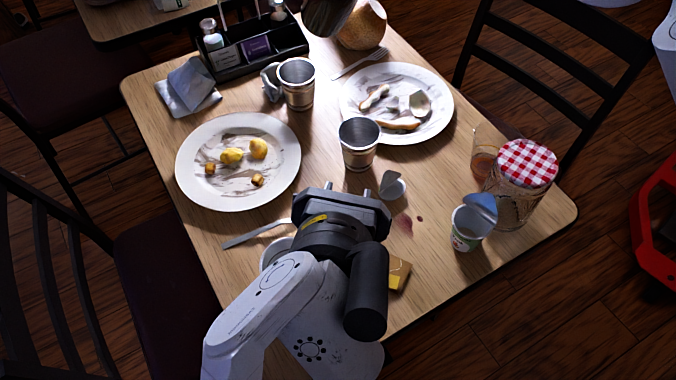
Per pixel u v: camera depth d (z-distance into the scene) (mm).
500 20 1138
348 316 346
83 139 1860
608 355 1368
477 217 738
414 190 818
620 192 1684
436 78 950
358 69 994
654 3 2293
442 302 703
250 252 754
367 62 1006
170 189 826
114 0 1109
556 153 1787
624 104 1924
